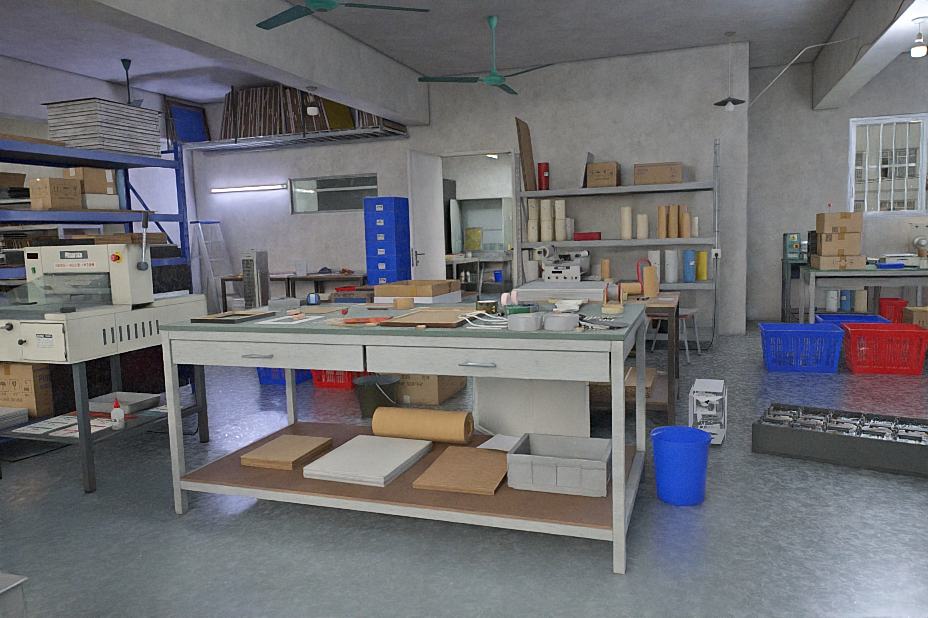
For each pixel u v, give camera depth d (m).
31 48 6.581
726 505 2.945
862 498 2.974
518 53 7.331
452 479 2.832
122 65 7.312
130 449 4.017
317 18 5.947
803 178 8.287
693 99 7.357
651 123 7.527
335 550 2.637
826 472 3.296
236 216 9.492
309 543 2.705
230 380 5.913
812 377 5.328
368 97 6.858
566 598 2.241
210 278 9.086
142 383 4.892
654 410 4.511
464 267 14.037
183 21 4.415
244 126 8.451
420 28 6.334
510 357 2.442
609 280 6.266
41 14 5.627
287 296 8.486
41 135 8.905
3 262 9.094
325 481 2.915
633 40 6.964
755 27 6.640
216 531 2.844
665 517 2.843
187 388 5.644
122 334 3.483
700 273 7.046
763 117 8.360
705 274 7.043
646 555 2.518
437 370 2.543
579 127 7.793
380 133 8.394
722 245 7.420
